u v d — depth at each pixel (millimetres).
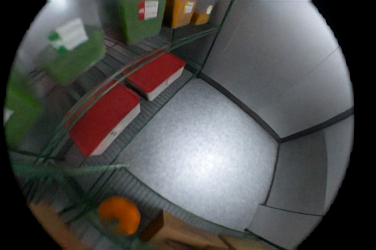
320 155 375
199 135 844
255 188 716
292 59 420
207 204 617
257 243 287
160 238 329
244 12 415
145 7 171
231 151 836
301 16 184
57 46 86
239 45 631
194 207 596
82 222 250
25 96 64
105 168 304
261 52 558
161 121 832
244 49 630
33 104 85
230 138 888
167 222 306
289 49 393
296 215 267
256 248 221
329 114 350
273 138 1011
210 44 771
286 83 567
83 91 494
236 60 743
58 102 357
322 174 281
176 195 618
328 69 229
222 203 631
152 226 325
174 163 716
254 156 857
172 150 753
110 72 610
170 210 562
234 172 759
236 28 542
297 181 479
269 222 415
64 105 405
